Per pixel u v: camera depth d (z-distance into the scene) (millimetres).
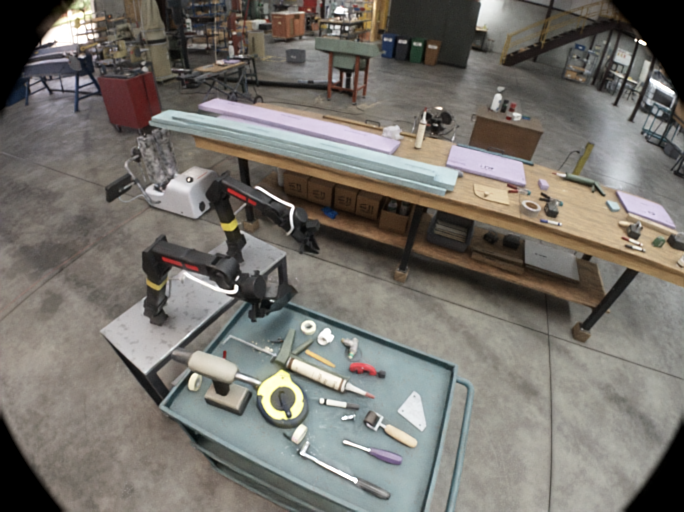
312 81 6959
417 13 9525
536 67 12538
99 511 1345
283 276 1660
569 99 8604
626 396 2001
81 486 1414
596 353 2265
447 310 2496
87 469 1485
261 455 943
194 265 903
